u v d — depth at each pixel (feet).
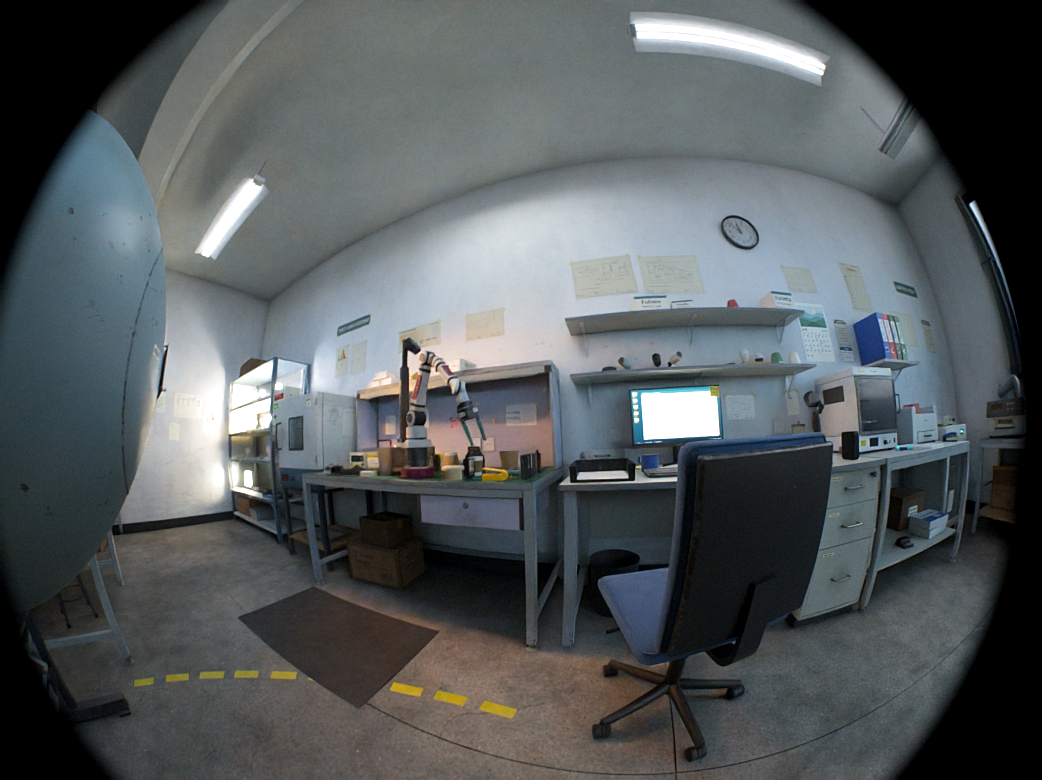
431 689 2.668
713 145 3.983
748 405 4.588
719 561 1.262
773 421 4.342
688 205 4.868
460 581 5.947
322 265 9.347
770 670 1.816
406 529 6.047
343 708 2.081
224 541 6.530
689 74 2.171
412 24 1.579
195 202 3.766
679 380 5.141
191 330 7.332
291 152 3.990
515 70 2.992
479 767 1.544
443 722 2.134
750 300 4.491
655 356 5.018
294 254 8.303
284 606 3.998
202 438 8.153
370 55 2.102
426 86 3.251
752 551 1.245
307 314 9.435
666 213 5.092
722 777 0.818
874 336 2.649
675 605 1.375
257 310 10.461
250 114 2.272
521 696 2.572
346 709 2.078
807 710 0.947
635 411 4.975
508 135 4.931
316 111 3.094
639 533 5.125
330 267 9.105
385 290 7.874
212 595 3.522
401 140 4.731
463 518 3.916
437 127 4.508
